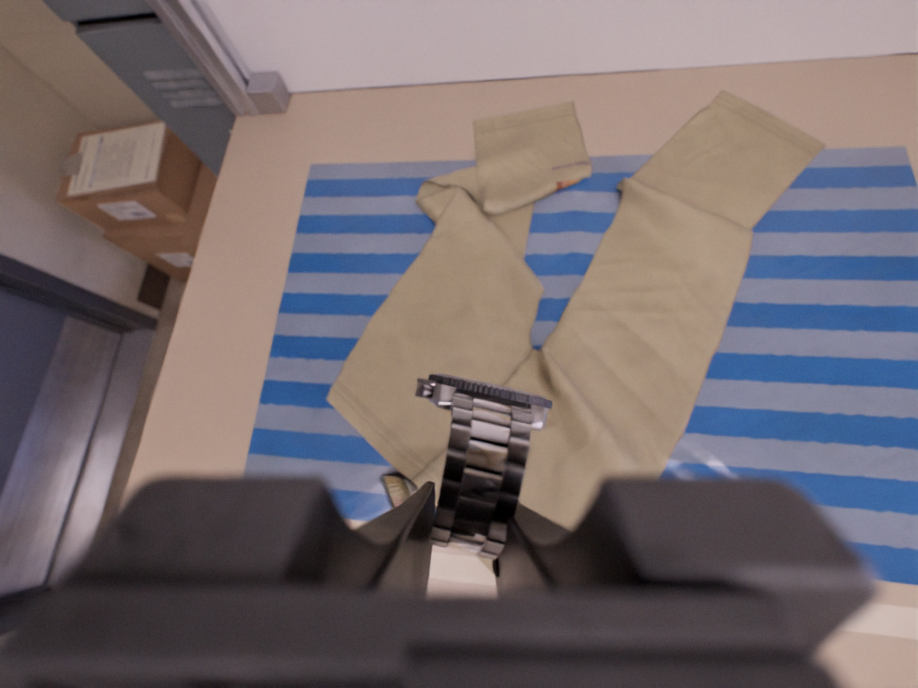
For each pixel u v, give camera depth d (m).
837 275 0.389
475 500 0.097
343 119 0.540
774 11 0.421
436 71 0.519
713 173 0.437
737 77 0.472
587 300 0.412
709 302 0.397
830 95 0.448
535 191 0.447
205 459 0.425
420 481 0.361
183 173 1.194
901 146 0.418
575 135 0.478
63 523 1.336
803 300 0.387
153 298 1.520
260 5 0.459
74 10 0.557
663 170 0.447
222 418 0.436
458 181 0.472
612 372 0.390
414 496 0.118
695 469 0.357
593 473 0.361
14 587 1.206
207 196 1.205
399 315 0.438
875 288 0.381
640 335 0.396
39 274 1.145
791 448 0.351
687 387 0.376
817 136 0.436
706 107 0.465
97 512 1.341
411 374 0.418
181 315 0.483
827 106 0.445
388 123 0.527
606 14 0.438
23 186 1.110
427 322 0.432
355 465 0.400
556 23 0.451
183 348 0.469
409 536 0.088
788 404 0.362
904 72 0.444
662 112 0.473
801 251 0.401
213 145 0.790
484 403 0.116
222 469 0.419
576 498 0.358
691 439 0.365
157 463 0.431
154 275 1.522
